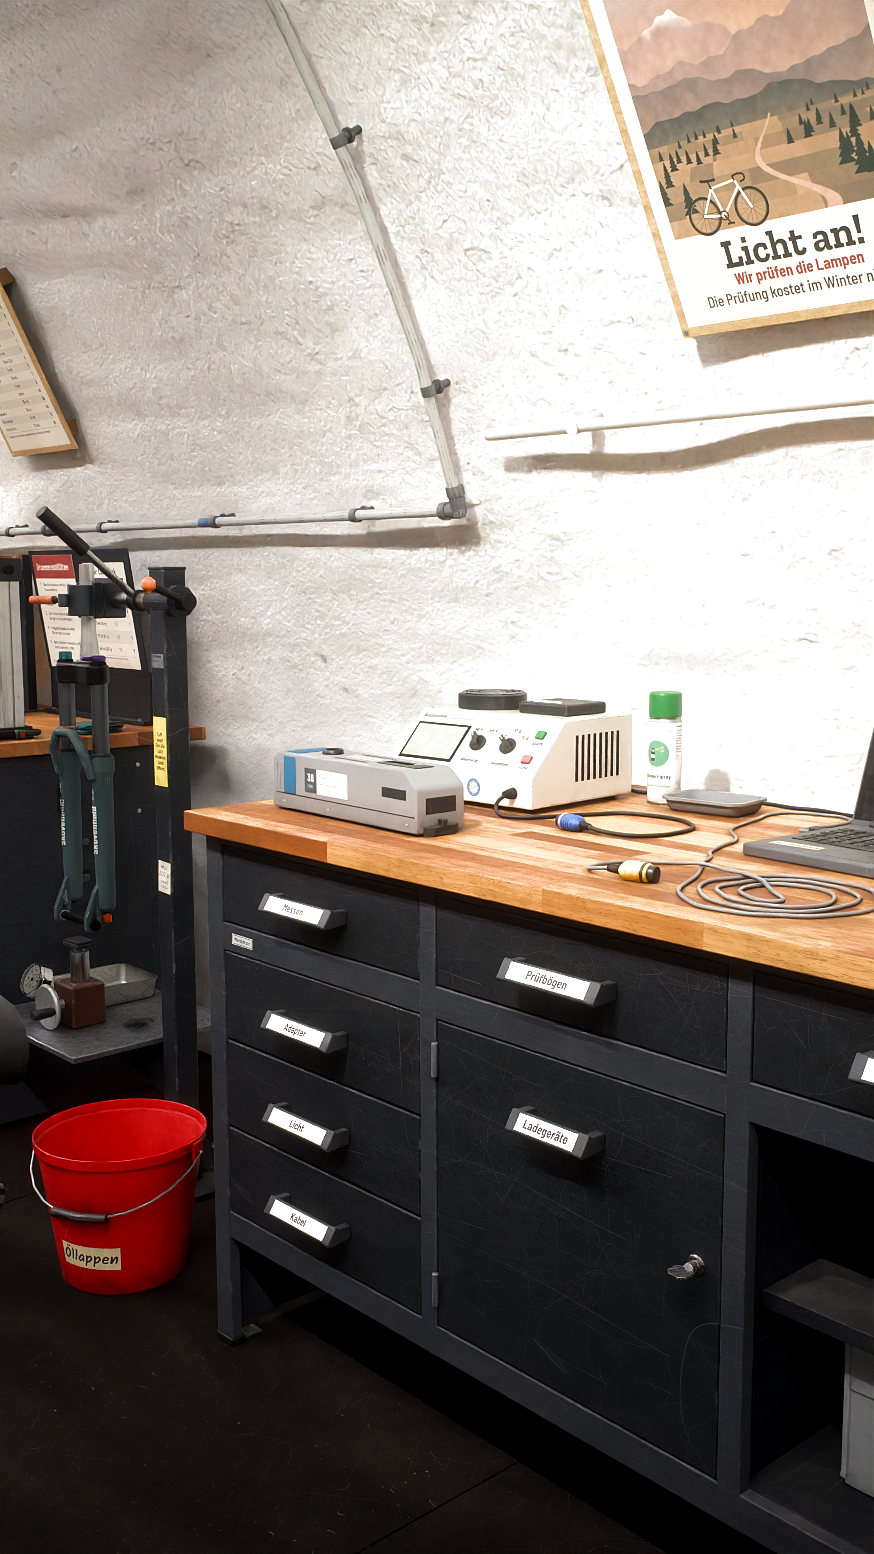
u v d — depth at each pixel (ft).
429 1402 7.040
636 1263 5.411
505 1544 6.012
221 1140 7.438
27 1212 9.146
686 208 6.570
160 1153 8.738
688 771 8.089
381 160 7.837
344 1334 7.670
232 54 8.090
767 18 5.819
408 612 9.512
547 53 6.770
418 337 8.362
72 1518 6.186
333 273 8.590
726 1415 5.155
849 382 6.587
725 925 4.873
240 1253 7.670
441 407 8.514
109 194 9.536
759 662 7.585
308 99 7.940
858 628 7.062
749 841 6.387
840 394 6.483
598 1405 5.626
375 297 8.459
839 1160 5.455
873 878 5.589
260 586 10.545
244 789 11.366
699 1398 5.246
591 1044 5.473
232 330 9.504
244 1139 7.292
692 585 7.767
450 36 7.066
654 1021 5.237
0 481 12.893
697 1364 5.238
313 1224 6.734
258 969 7.061
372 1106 6.499
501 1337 6.005
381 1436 6.765
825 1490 5.174
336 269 8.561
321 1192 6.847
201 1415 6.938
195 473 10.611
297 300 8.907
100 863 9.449
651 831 6.640
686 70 6.179
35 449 11.898
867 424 6.611
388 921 6.295
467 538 8.838
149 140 8.951
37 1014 9.367
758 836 6.507
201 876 11.904
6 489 12.881
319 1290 8.141
